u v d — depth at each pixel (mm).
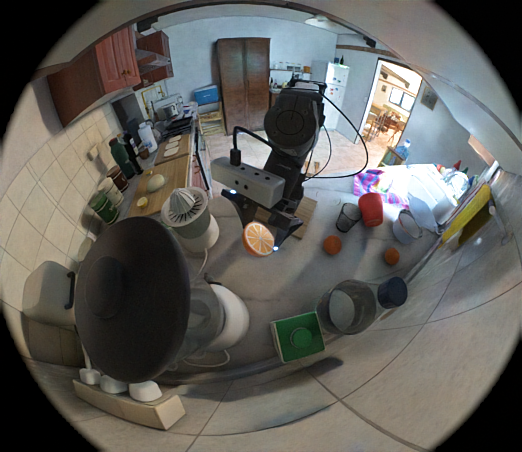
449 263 191
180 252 102
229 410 107
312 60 2112
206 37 1313
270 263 479
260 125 2913
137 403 56
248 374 248
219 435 54
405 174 864
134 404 52
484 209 90
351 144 2944
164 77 1074
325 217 584
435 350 54
